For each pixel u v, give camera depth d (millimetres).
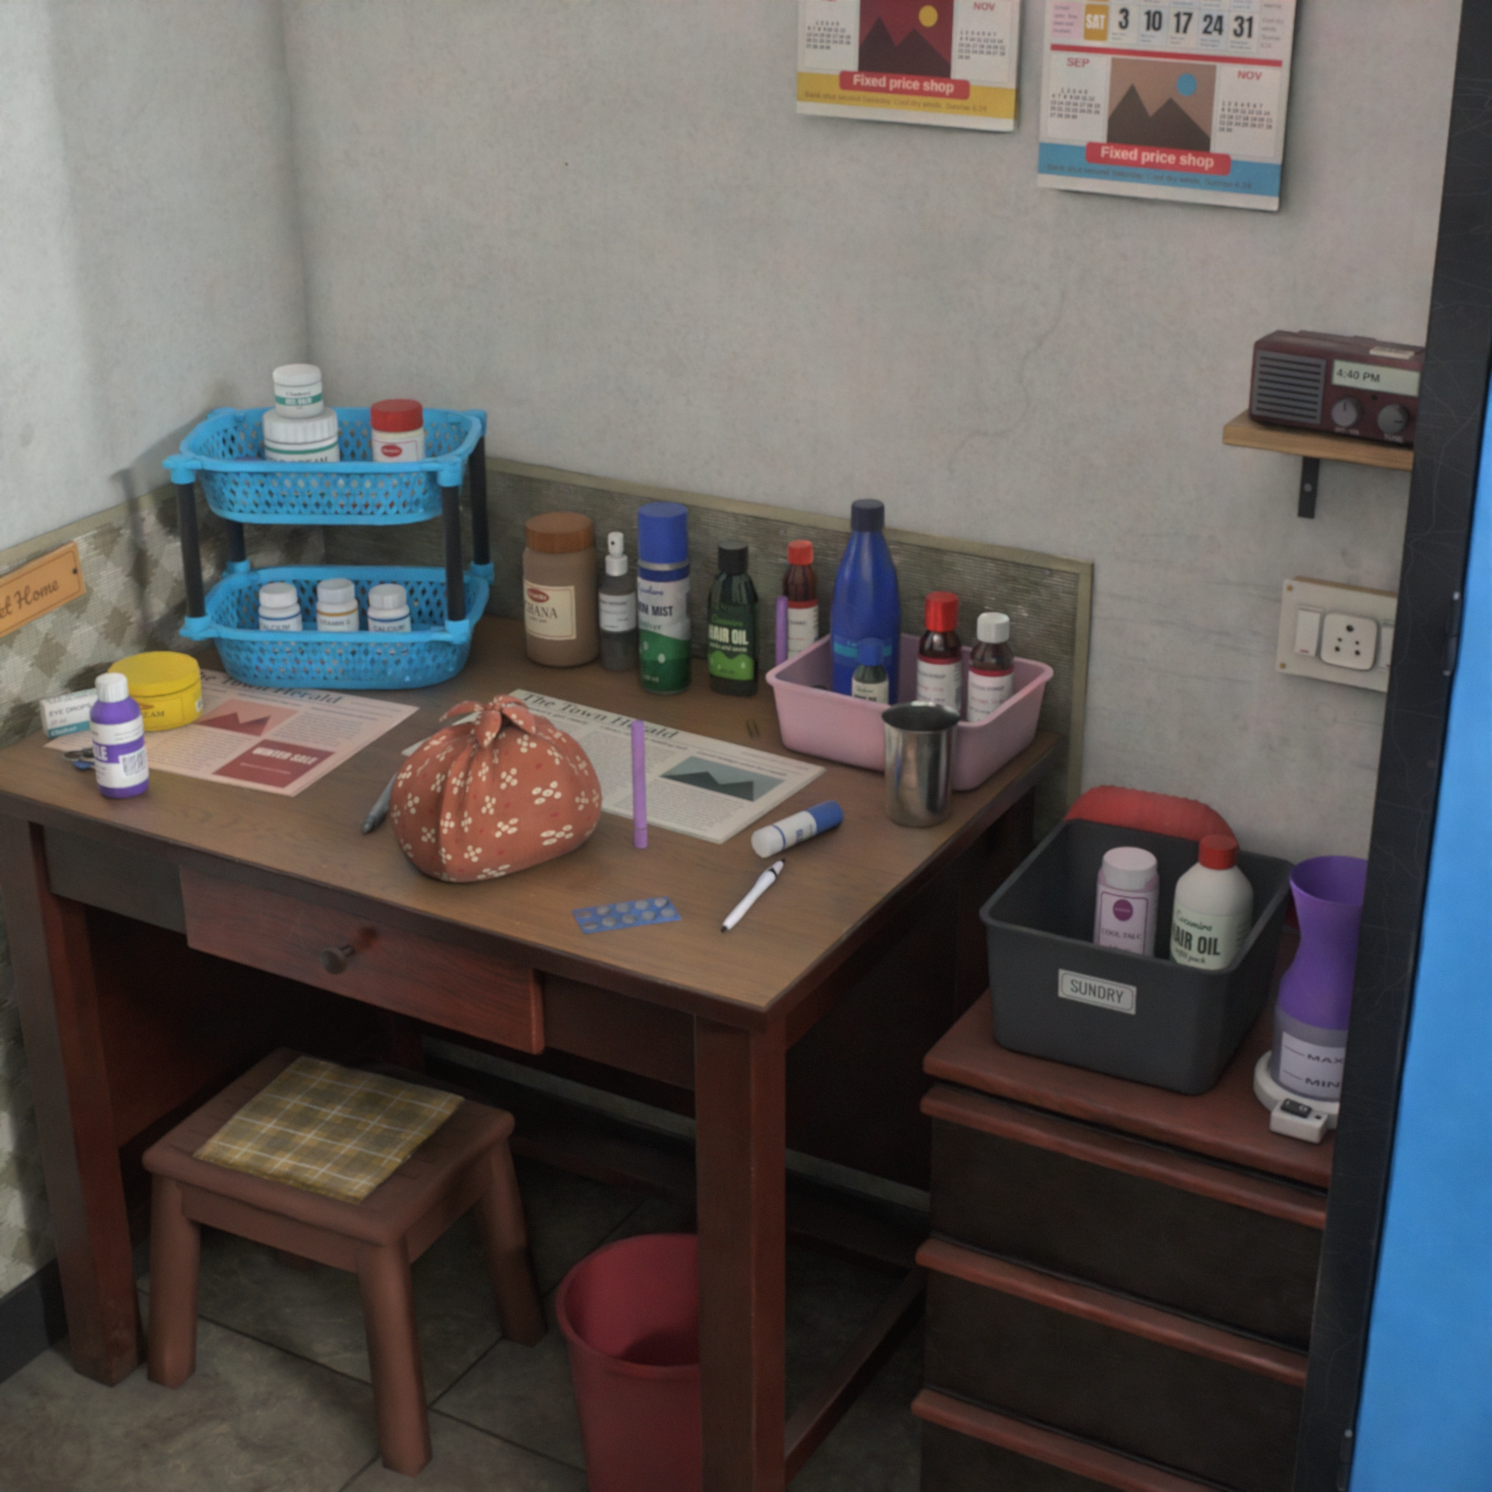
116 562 2504
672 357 2476
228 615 2582
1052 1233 2131
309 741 2368
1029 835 2416
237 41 2515
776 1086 1993
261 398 2666
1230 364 2173
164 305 2499
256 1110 2539
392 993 2118
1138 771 2375
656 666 2461
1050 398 2276
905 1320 2445
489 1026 2071
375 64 2530
